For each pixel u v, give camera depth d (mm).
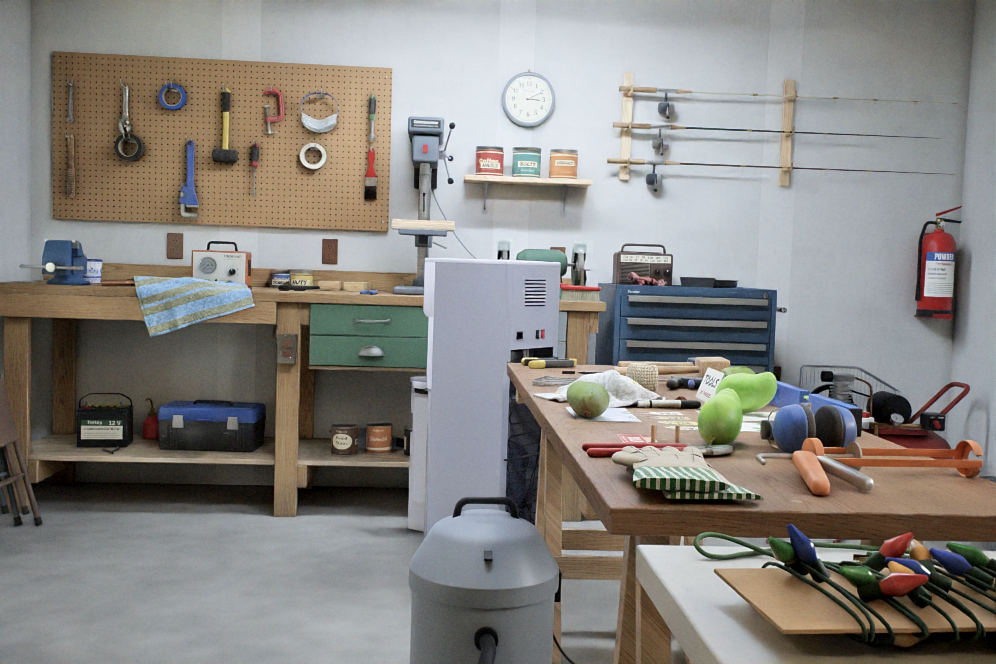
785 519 1233
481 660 2043
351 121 4428
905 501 1308
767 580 864
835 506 1265
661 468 1312
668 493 1246
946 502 1311
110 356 4454
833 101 4584
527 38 4475
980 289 4474
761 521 1231
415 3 4434
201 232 4443
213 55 4394
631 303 4119
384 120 4437
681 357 4148
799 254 4623
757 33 4541
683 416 2008
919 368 4697
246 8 4389
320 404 4529
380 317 3925
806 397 2047
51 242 3799
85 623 2781
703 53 4531
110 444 4124
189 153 4364
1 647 2597
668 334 4138
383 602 3028
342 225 4457
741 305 4149
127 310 3856
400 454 4181
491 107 4487
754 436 1790
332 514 4055
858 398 4688
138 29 4367
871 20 4570
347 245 4488
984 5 4518
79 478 4482
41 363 4437
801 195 4605
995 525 1250
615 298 4114
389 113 4436
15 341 3874
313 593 3088
